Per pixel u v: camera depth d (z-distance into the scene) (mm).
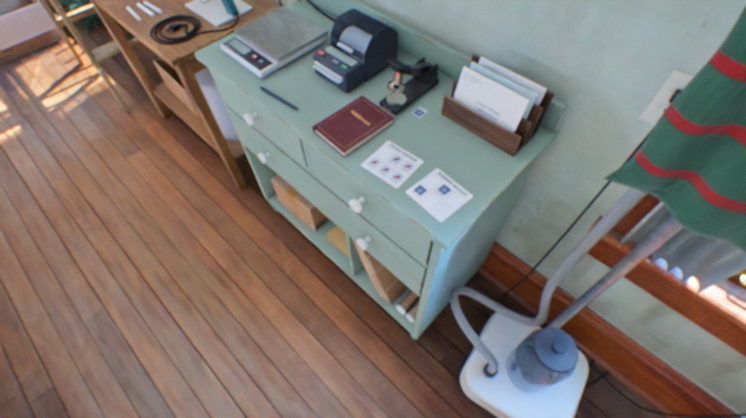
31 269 1595
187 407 1292
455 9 916
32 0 2526
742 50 332
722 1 578
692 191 446
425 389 1308
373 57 952
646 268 959
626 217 908
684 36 636
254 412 1279
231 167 1670
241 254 1614
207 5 1360
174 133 2028
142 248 1640
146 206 1764
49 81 2297
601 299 1177
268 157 1234
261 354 1384
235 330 1434
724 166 402
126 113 2123
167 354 1395
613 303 1150
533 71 870
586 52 763
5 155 1963
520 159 834
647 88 724
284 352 1386
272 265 1582
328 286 1525
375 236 985
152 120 2087
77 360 1385
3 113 2144
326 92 972
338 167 852
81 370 1366
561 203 1053
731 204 414
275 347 1397
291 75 1014
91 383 1340
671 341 1077
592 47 749
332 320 1448
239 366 1362
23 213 1756
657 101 721
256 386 1324
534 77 877
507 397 1136
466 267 1192
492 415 1194
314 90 977
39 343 1422
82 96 2213
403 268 983
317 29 1069
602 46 735
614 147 844
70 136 2031
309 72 1019
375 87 979
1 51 2367
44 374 1360
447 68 982
